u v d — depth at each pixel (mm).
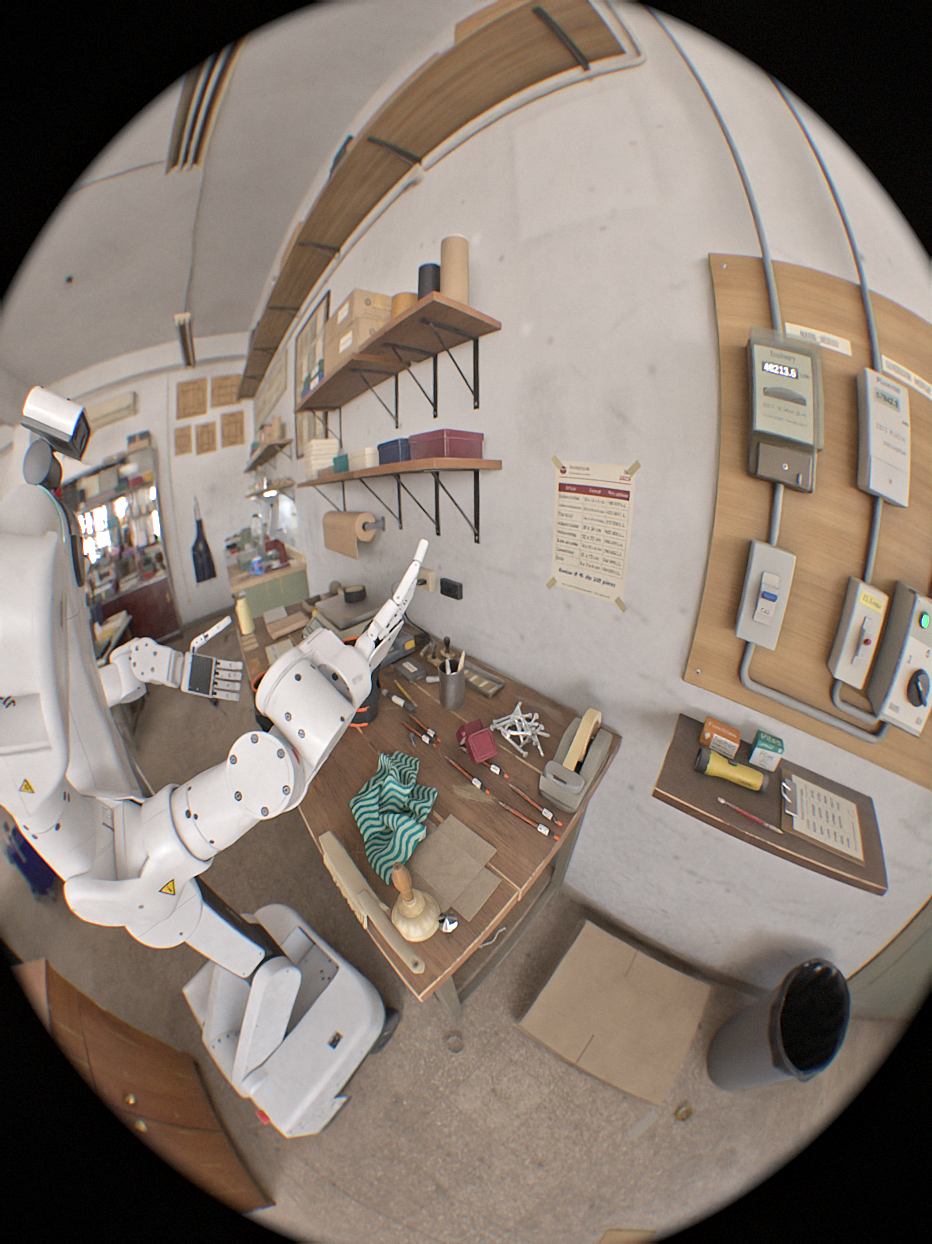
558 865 966
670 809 705
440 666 877
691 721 613
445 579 1116
